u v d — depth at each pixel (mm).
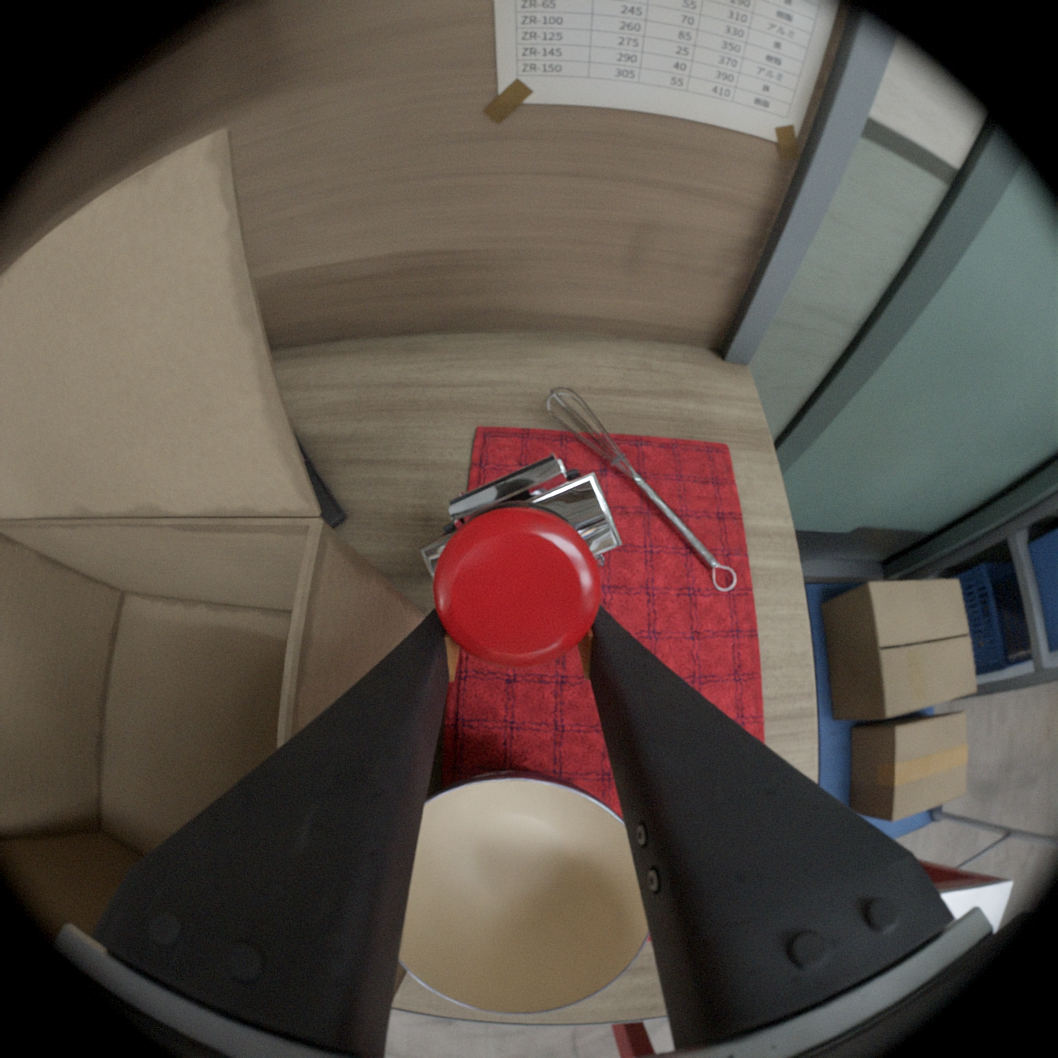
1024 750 794
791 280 272
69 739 190
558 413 347
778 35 103
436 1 110
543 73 160
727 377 367
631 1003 171
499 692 259
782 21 93
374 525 308
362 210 256
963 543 784
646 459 325
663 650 268
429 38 134
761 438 339
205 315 80
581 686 260
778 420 493
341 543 143
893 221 209
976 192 137
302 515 127
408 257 303
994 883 193
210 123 154
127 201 54
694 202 241
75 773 187
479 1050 593
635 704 69
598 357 374
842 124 139
